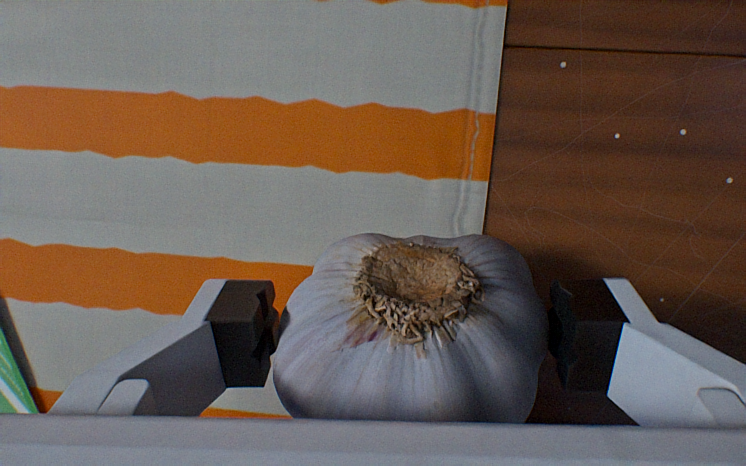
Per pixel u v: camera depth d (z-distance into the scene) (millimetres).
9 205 148
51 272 150
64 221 147
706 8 127
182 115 141
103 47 141
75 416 69
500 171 136
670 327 91
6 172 147
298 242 142
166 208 144
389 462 59
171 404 95
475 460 58
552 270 138
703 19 127
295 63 137
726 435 61
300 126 138
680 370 84
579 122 133
